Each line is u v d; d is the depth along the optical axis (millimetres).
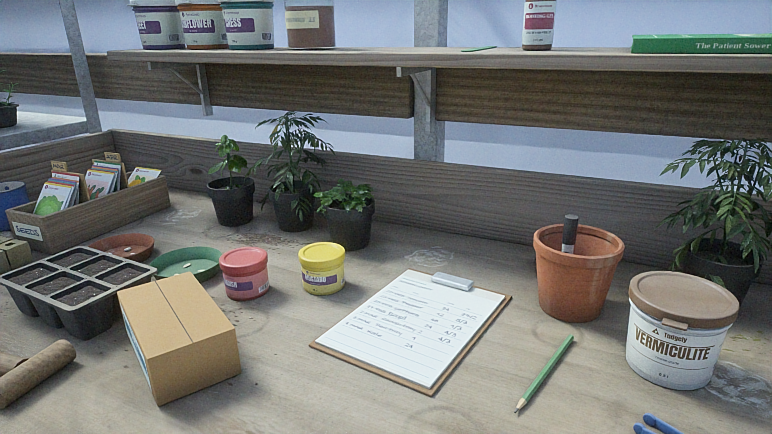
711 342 502
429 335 616
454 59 720
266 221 1007
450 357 575
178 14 1029
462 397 524
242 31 912
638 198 768
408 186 938
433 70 910
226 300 719
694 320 487
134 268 712
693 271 653
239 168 955
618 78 788
